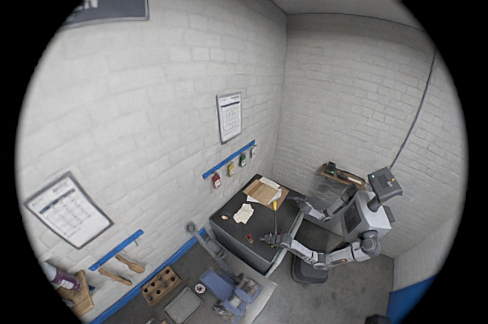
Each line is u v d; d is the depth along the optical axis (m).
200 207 0.922
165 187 0.635
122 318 0.417
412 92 0.581
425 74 0.440
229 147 0.954
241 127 0.975
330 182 1.476
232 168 0.997
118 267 0.484
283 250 0.852
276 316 0.985
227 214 0.997
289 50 1.063
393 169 0.934
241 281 0.496
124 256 0.511
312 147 1.433
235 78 0.749
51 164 0.212
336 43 0.795
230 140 0.936
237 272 0.799
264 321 0.950
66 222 0.266
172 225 0.756
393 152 0.886
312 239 1.735
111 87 0.311
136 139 0.449
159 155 0.555
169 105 0.510
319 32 0.821
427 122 0.573
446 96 0.369
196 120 0.652
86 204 0.332
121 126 0.386
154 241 0.666
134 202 0.513
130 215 0.508
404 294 0.604
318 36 0.846
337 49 0.820
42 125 0.167
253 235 0.923
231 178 1.131
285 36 0.994
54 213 0.226
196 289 0.662
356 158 1.162
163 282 0.651
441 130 0.492
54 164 0.221
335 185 1.447
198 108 0.636
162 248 0.732
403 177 0.879
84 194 0.322
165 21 0.334
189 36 0.435
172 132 0.569
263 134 1.320
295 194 1.230
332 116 1.145
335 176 1.238
